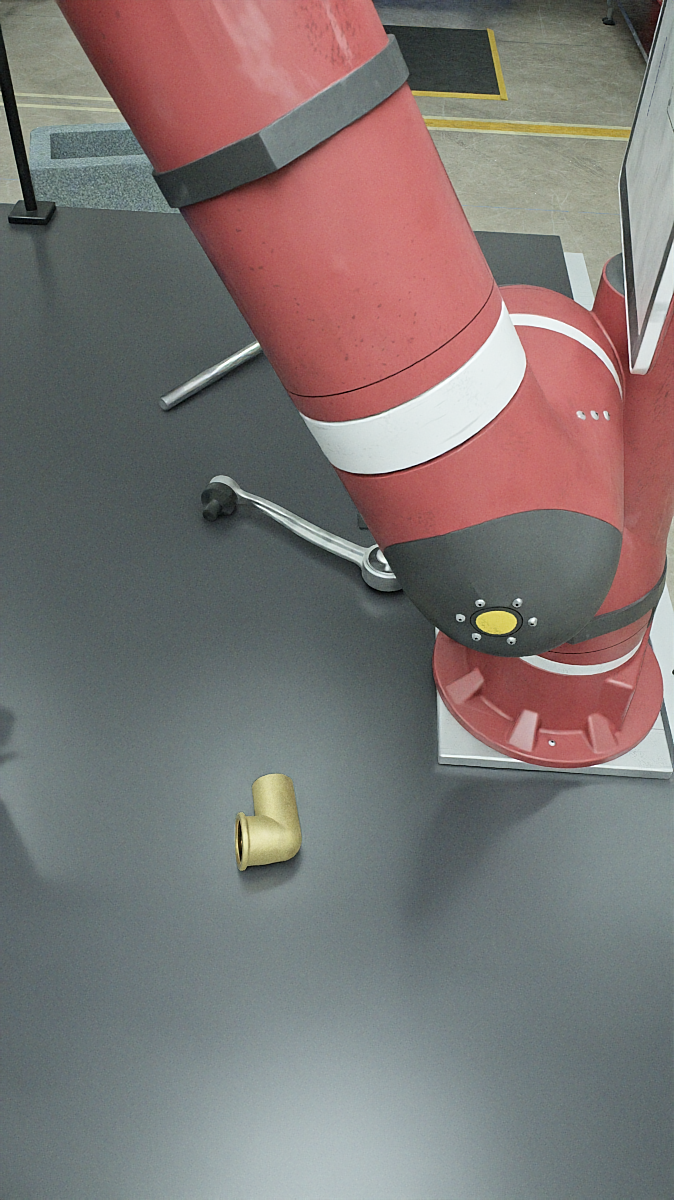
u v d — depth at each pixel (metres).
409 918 0.724
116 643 0.901
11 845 0.755
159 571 0.968
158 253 1.425
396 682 0.880
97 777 0.800
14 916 0.715
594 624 0.723
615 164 3.464
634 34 4.070
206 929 0.713
